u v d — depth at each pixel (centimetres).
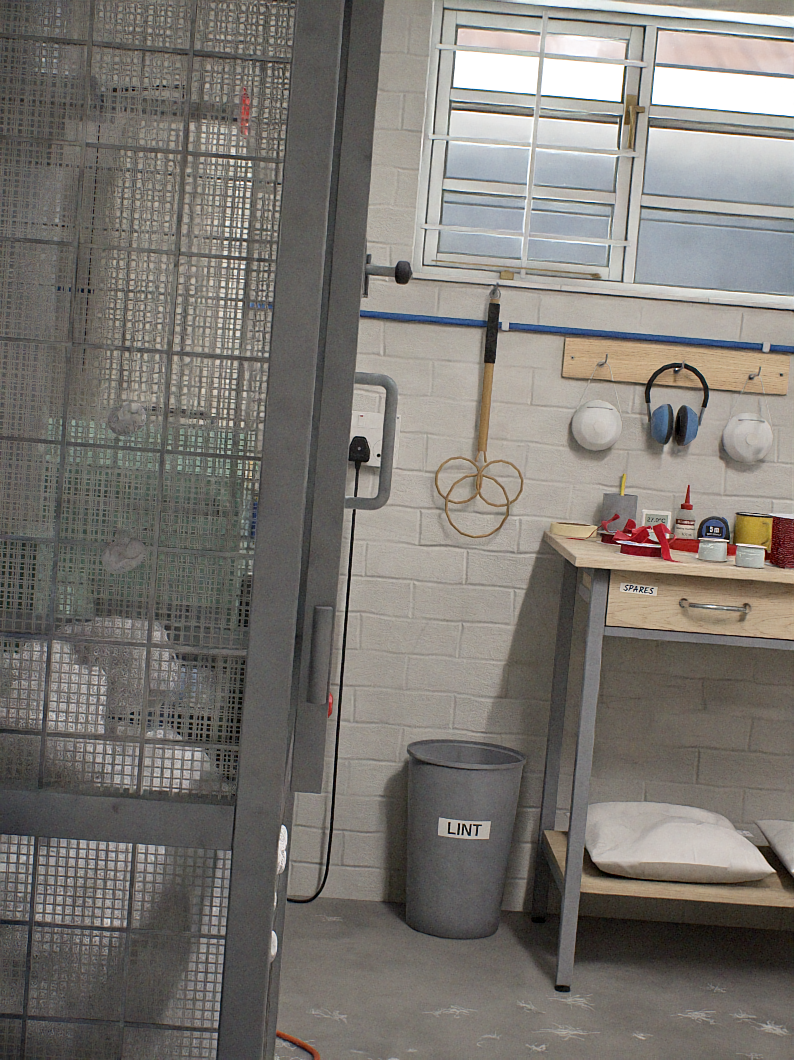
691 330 424.9
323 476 113.8
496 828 408.0
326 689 114.5
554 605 429.5
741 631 374.2
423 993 371.5
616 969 397.3
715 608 369.0
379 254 421.4
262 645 111.5
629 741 432.7
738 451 420.4
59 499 111.1
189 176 183.8
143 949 114.3
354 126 112.1
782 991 391.6
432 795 406.6
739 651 431.7
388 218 420.8
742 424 419.6
